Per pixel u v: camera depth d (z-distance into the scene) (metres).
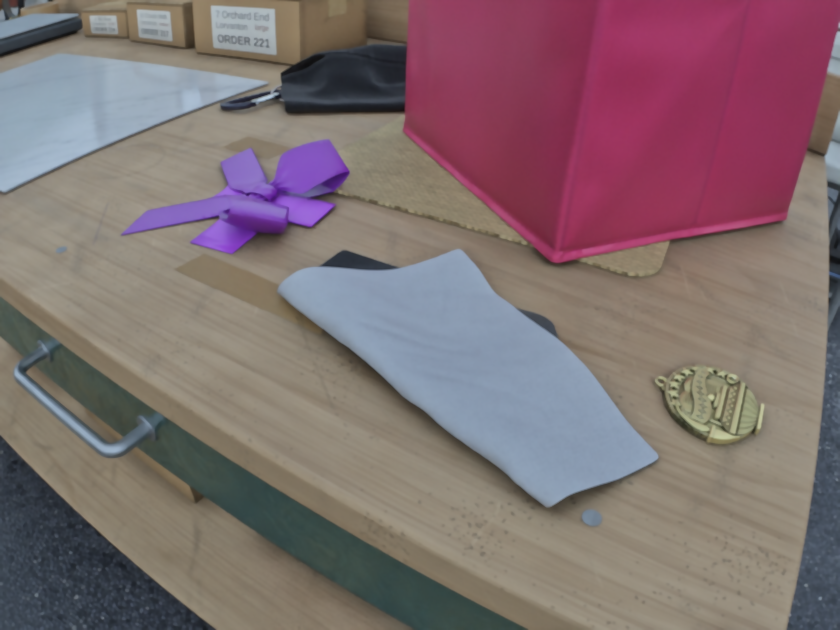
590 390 0.317
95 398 0.466
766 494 0.276
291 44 0.799
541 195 0.412
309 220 0.456
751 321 0.391
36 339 0.487
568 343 0.361
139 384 0.327
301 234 0.444
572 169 0.382
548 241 0.424
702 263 0.446
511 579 0.240
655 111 0.376
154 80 0.759
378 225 0.459
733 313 0.397
